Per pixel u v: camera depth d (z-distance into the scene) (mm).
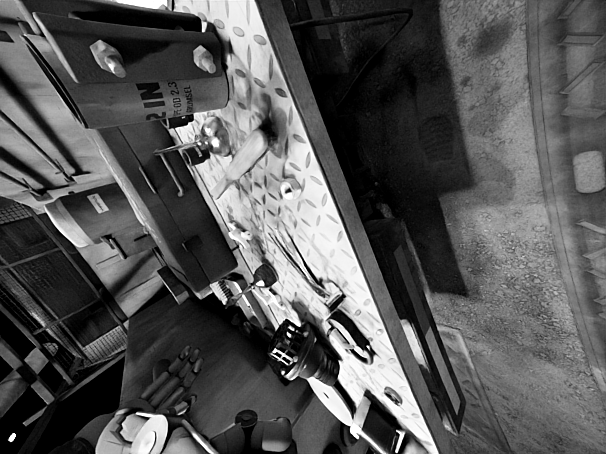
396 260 671
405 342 373
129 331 2010
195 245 635
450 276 1122
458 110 816
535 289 914
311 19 528
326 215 317
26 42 229
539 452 1274
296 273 466
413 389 375
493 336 1119
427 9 768
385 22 854
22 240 2106
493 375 1225
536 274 888
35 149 1022
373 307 337
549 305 911
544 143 719
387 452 421
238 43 288
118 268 2365
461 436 1639
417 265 1224
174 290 1672
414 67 849
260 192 418
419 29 799
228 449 121
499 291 1002
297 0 506
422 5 773
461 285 1104
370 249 337
